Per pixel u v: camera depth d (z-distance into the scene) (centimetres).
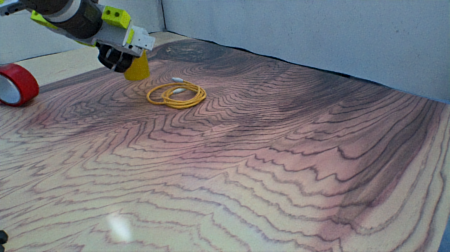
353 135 50.7
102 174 43.1
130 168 44.2
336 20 72.5
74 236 33.4
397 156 45.0
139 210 36.6
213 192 39.1
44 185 41.3
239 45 103.2
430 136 49.7
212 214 35.7
